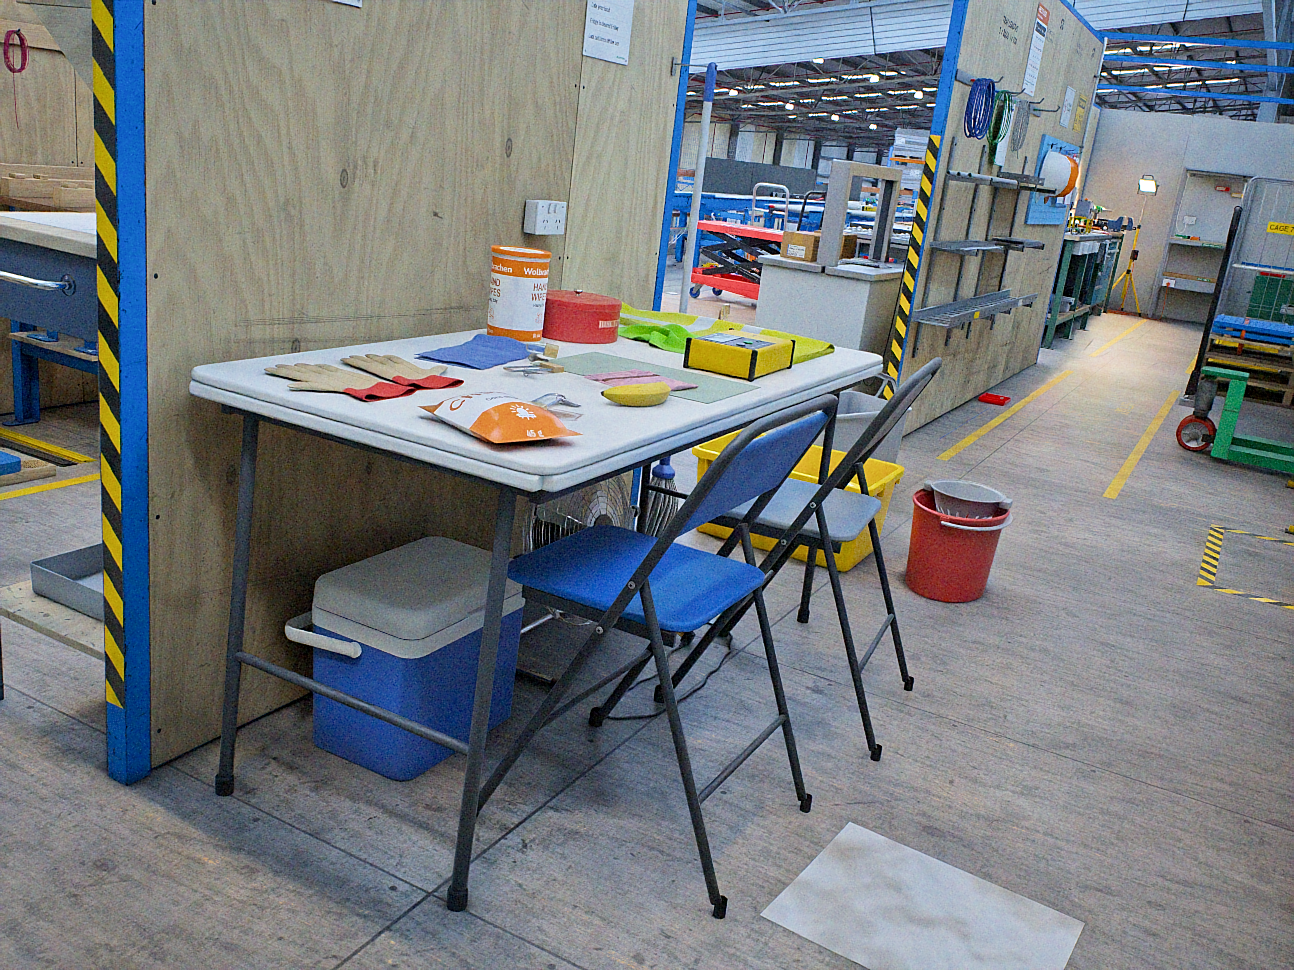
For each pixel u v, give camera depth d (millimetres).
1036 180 5769
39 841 1808
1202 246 12681
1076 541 4070
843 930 1827
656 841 2004
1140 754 2540
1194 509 4712
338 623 2066
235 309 1939
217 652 2090
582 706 2451
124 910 1680
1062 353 8986
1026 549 3909
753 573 2045
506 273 2314
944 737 2508
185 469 1926
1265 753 2618
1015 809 2250
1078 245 8966
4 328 3929
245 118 1863
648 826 2046
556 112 2625
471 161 2398
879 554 2669
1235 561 4062
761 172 14641
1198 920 1967
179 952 1611
